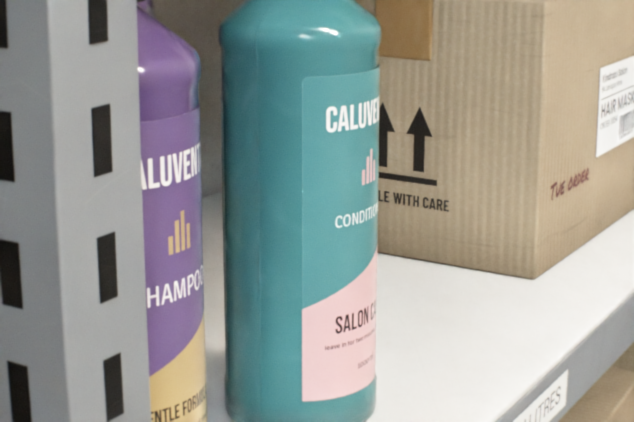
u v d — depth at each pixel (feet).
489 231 2.994
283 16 1.975
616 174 3.392
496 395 2.316
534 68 2.845
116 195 1.213
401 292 2.887
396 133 3.067
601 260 3.117
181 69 1.654
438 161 3.023
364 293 2.120
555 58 2.888
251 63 1.991
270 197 2.030
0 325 1.216
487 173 2.963
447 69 2.959
